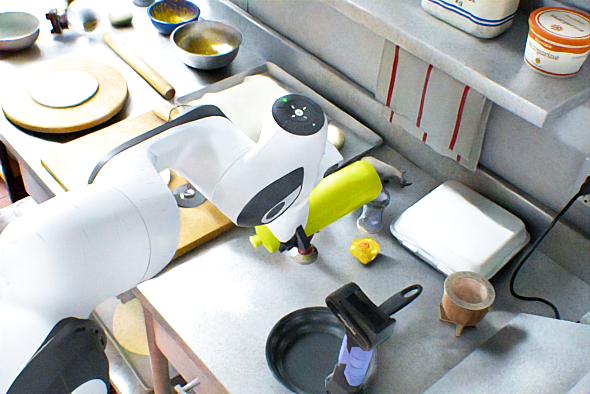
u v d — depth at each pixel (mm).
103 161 745
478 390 1192
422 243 1450
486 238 1435
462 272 1334
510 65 1168
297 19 1882
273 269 1444
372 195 1214
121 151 760
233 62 2019
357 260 1478
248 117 1753
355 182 1197
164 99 1863
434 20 1267
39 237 587
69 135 1726
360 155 1706
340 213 1200
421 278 1451
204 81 1938
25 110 1734
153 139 813
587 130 1346
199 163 878
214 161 871
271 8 1950
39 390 541
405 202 1621
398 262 1481
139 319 2186
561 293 1445
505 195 1539
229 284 1408
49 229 592
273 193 868
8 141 1699
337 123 1830
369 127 1798
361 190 1199
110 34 2019
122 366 2064
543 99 1099
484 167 1574
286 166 874
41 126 1693
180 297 1375
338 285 1423
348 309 933
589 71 1170
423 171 1709
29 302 591
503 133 1506
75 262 594
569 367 1167
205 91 1873
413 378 1272
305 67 1899
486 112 1465
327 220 1194
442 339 1340
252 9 2021
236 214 873
